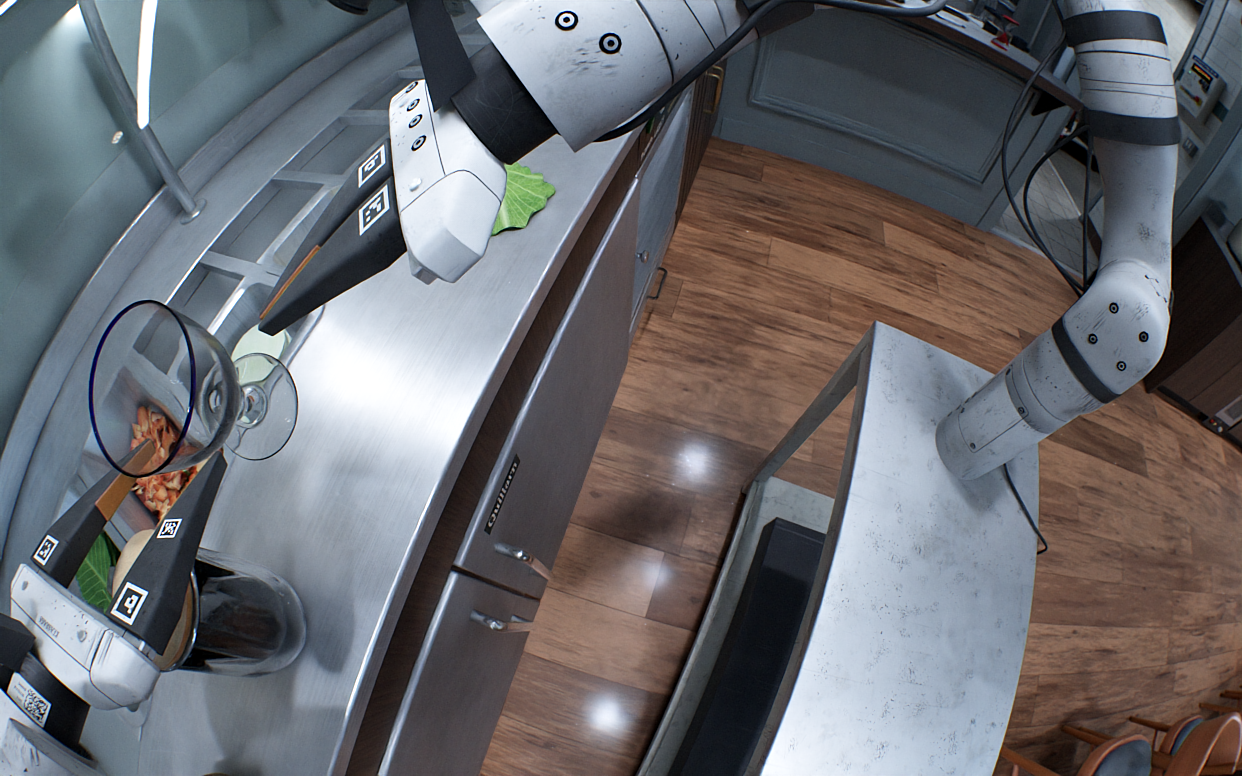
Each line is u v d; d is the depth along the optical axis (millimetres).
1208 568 988
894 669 374
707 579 1128
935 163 1765
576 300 630
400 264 455
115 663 75
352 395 376
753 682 789
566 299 596
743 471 1279
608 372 1035
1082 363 281
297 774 210
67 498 275
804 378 1439
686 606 1092
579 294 635
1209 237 1023
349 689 256
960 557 432
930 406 530
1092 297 259
